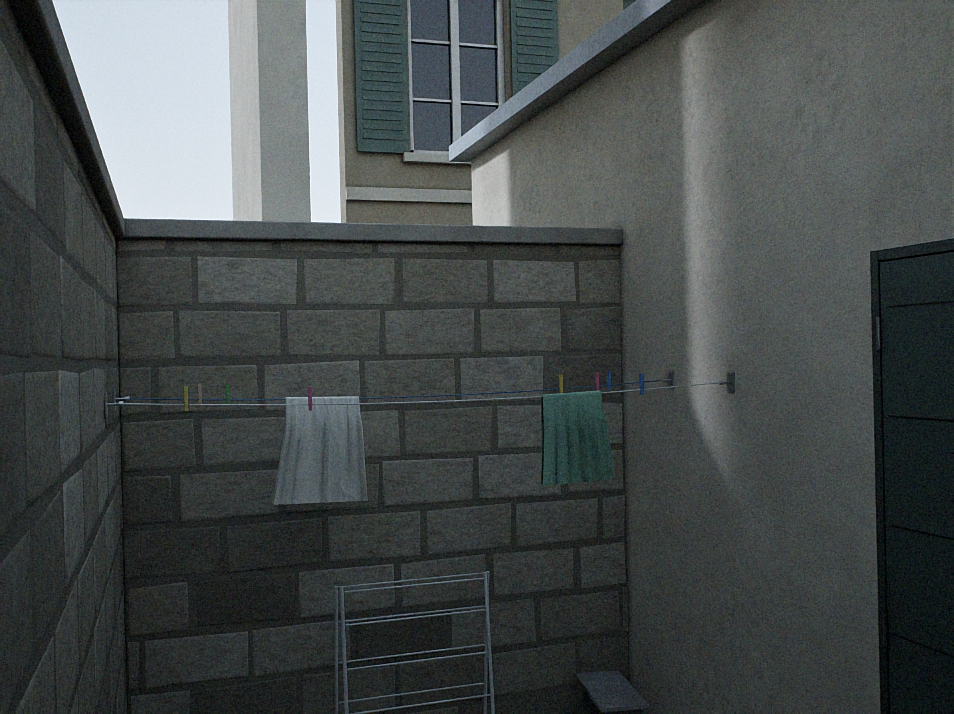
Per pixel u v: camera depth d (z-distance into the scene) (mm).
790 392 3023
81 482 1997
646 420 3947
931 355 2462
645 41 3880
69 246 1873
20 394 1224
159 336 3559
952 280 2390
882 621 2652
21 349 1241
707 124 3450
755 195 3179
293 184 3957
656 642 3909
